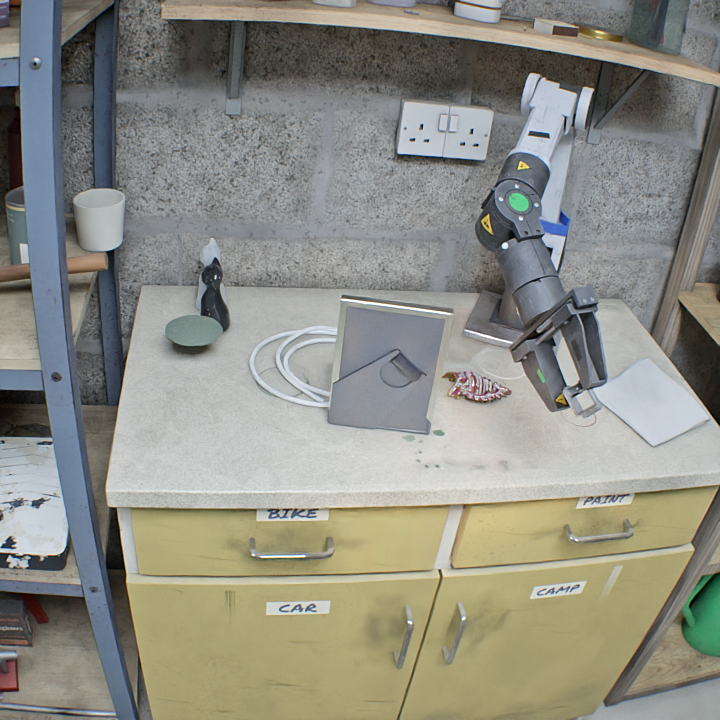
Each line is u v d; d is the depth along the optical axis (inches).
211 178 46.88
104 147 43.69
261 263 50.60
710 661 61.76
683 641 63.96
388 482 36.55
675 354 60.18
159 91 43.24
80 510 37.33
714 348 60.59
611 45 38.98
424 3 42.24
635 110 47.99
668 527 42.81
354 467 37.20
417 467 37.69
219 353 44.16
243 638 42.32
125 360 53.07
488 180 49.60
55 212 28.71
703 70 38.73
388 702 48.63
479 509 39.02
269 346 45.37
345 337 37.06
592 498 40.00
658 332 56.08
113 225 40.93
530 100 38.70
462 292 54.05
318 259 51.06
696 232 50.70
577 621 46.56
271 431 38.81
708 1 43.95
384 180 48.65
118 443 36.55
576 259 53.87
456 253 52.28
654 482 38.94
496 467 38.27
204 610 40.46
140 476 34.81
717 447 41.39
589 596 45.15
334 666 45.13
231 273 50.67
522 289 32.25
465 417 41.57
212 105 44.28
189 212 47.90
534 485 37.47
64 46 40.64
